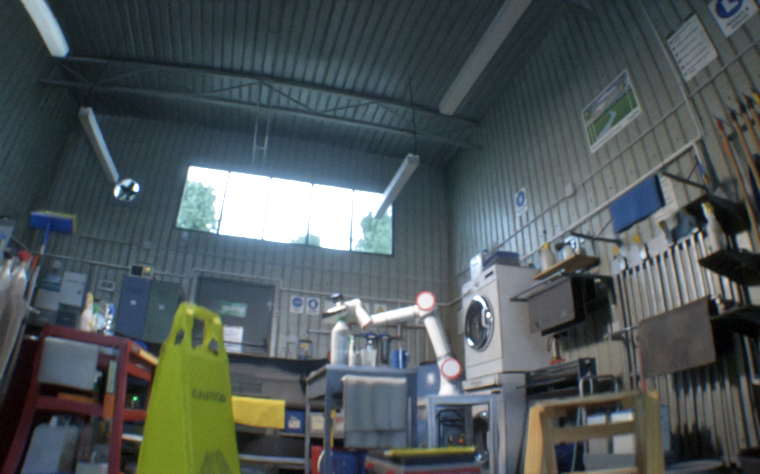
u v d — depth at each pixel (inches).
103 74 166.16
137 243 177.30
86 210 173.22
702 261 71.14
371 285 208.02
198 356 54.39
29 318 146.31
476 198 204.65
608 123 122.78
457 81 123.54
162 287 157.69
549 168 151.20
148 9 139.16
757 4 73.91
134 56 159.63
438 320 103.44
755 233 65.05
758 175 65.53
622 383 104.27
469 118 209.77
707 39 86.47
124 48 154.53
